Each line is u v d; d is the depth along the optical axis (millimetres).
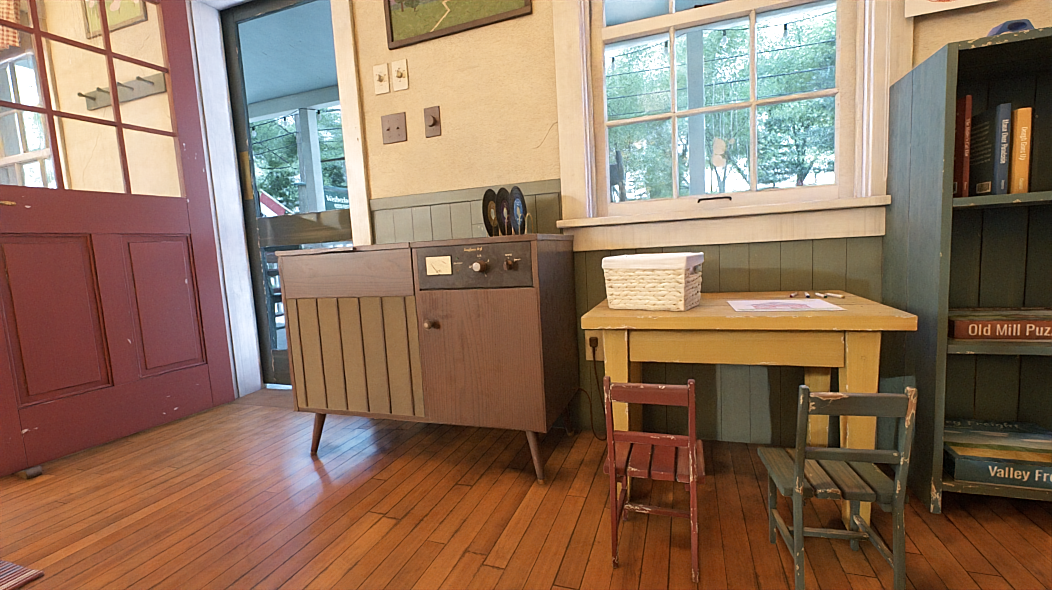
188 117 2158
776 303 1196
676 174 1585
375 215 1951
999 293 1279
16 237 1647
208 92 2297
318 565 1056
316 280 1526
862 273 1393
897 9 1278
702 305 1244
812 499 1206
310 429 1911
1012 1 1213
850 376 1025
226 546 1147
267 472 1541
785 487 883
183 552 1133
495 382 1346
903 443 796
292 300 1575
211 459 1670
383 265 1431
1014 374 1288
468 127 1764
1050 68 1161
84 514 1338
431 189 1848
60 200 1745
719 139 1539
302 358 1587
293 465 1582
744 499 1224
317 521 1235
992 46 994
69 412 1763
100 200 1855
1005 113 1055
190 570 1064
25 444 1653
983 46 991
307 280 1539
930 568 940
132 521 1286
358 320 1487
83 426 1800
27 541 1218
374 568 1035
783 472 938
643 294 1208
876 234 1355
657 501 1238
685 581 942
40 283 1699
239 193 2446
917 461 1182
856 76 1373
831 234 1393
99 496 1441
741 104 1496
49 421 1711
